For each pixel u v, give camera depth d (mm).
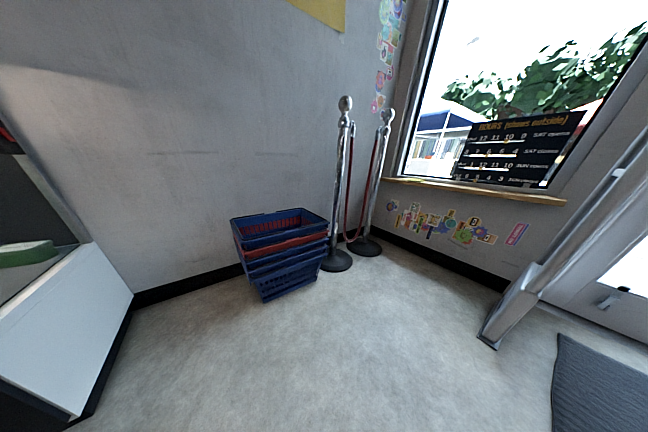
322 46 804
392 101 1190
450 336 722
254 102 742
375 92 1079
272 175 919
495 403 525
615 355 666
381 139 1036
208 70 625
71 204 570
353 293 939
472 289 991
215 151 734
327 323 765
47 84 463
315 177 1082
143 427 462
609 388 561
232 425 469
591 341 716
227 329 727
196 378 566
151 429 459
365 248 1339
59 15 436
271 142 848
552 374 601
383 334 723
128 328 721
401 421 484
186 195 739
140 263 744
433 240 1206
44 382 369
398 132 1226
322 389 547
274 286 830
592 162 649
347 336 711
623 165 528
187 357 624
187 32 562
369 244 1388
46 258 503
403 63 1094
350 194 1332
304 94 845
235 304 851
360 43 900
